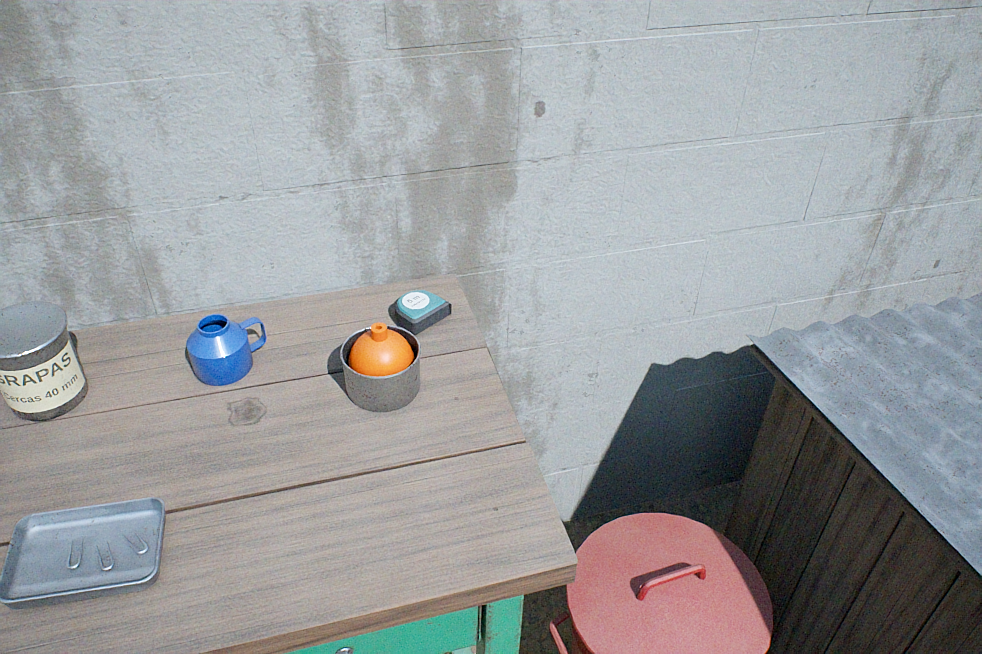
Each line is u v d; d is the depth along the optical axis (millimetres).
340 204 1260
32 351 1010
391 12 1097
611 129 1313
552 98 1248
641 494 1998
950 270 1791
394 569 920
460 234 1359
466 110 1219
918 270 1759
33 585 887
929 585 1158
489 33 1155
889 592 1247
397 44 1127
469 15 1130
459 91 1197
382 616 890
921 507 1083
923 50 1388
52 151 1084
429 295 1264
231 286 1296
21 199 1112
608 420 1779
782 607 1568
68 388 1082
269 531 956
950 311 1510
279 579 906
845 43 1334
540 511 989
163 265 1238
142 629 854
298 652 966
